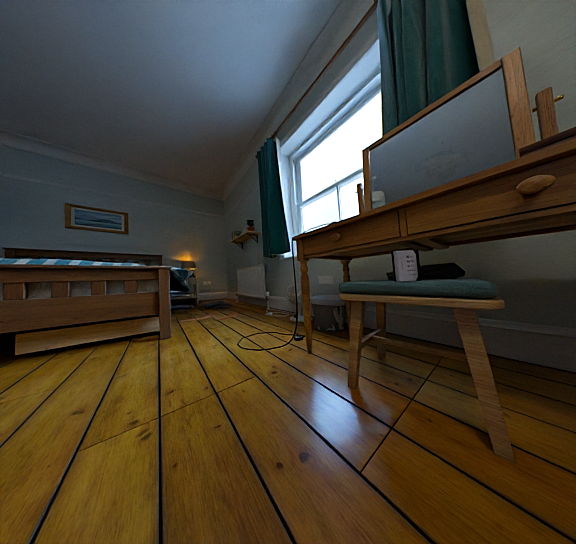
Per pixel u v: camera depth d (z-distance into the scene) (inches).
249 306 88.54
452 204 15.12
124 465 12.68
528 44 24.60
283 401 18.88
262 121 74.11
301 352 31.04
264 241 74.42
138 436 15.06
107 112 67.90
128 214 101.06
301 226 73.96
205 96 63.32
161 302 41.18
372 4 40.99
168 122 73.03
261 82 59.48
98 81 57.50
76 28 45.53
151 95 62.34
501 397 18.19
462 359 17.58
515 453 12.55
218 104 66.34
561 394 18.31
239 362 28.08
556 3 22.83
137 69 54.66
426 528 9.00
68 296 33.08
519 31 25.18
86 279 34.51
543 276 24.03
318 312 44.08
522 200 12.23
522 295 25.45
